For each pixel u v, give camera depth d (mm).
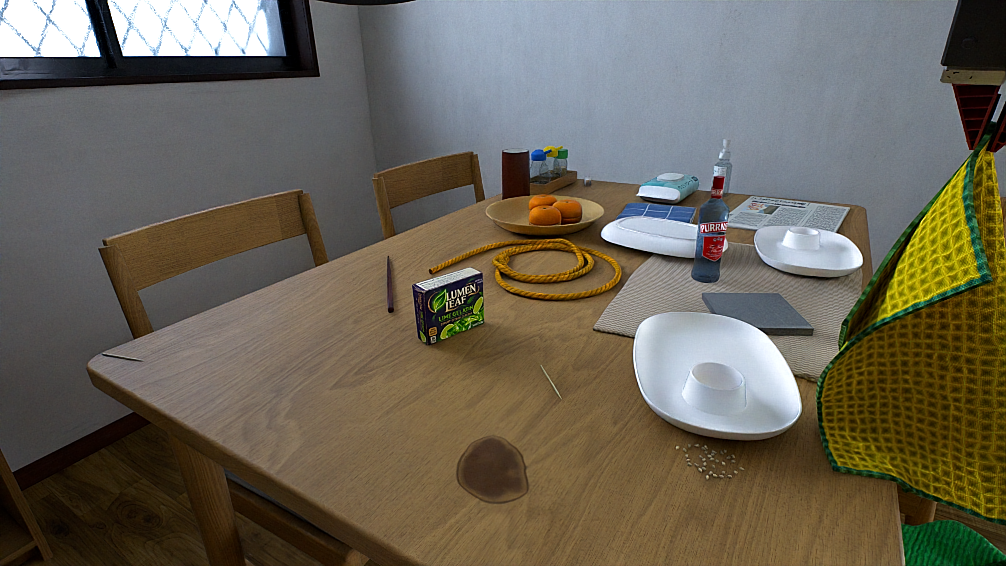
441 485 413
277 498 433
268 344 633
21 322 1304
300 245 1978
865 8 1222
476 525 377
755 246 843
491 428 477
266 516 790
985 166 338
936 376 391
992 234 348
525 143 1817
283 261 1927
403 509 392
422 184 1370
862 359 417
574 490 405
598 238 980
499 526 375
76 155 1338
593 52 1588
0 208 1232
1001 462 371
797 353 578
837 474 414
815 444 446
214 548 720
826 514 378
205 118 1595
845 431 446
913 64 1210
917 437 415
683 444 450
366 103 2127
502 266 812
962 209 314
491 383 544
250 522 1250
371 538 371
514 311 700
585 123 1678
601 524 375
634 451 444
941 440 400
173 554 1172
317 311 716
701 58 1438
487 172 1943
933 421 401
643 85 1543
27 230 1281
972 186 316
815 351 581
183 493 1342
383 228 1240
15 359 1308
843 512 379
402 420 491
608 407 501
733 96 1428
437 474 425
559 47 1638
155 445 1517
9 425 1322
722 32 1391
